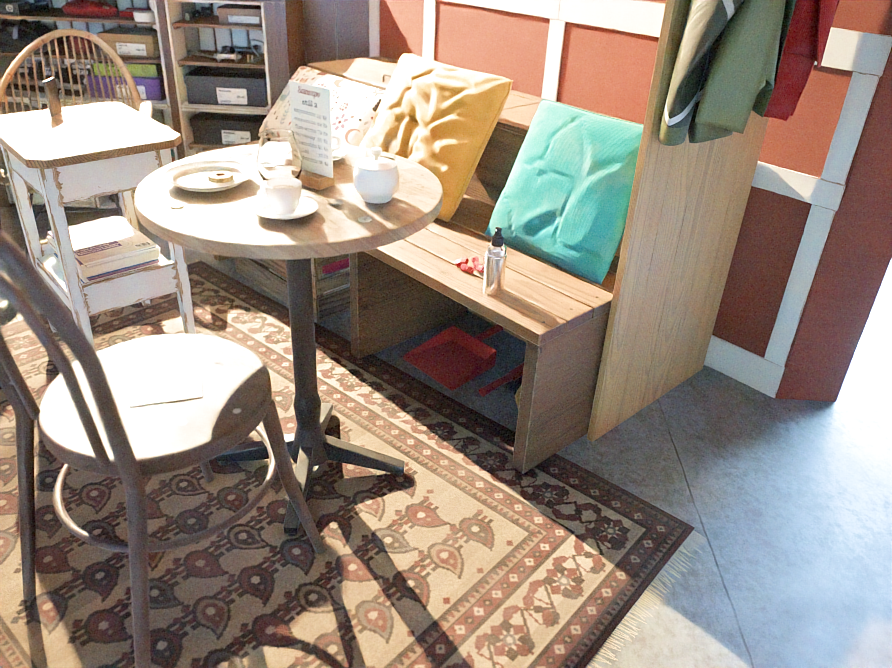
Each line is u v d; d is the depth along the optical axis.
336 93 2.551
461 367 2.259
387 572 1.551
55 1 3.048
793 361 2.122
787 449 1.981
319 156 1.420
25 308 0.962
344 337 2.388
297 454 1.760
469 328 2.474
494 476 1.829
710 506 1.775
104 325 2.377
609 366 1.858
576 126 1.890
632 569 1.587
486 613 1.472
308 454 1.732
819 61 1.669
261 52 3.046
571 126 1.896
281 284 2.546
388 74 2.694
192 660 1.351
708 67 1.469
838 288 1.998
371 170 1.337
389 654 1.381
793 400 2.186
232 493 1.736
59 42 3.013
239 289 2.635
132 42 2.902
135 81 2.962
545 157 1.924
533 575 1.562
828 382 2.154
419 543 1.626
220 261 2.841
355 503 1.725
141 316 2.438
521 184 1.965
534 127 1.983
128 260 2.068
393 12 2.897
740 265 2.141
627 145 1.795
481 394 2.035
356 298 2.164
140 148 1.860
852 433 2.055
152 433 1.201
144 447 1.169
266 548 1.594
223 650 1.373
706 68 1.489
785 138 1.930
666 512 1.744
